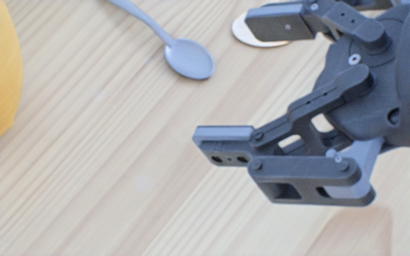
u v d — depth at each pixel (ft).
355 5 2.000
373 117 1.726
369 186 1.710
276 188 1.794
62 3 2.660
